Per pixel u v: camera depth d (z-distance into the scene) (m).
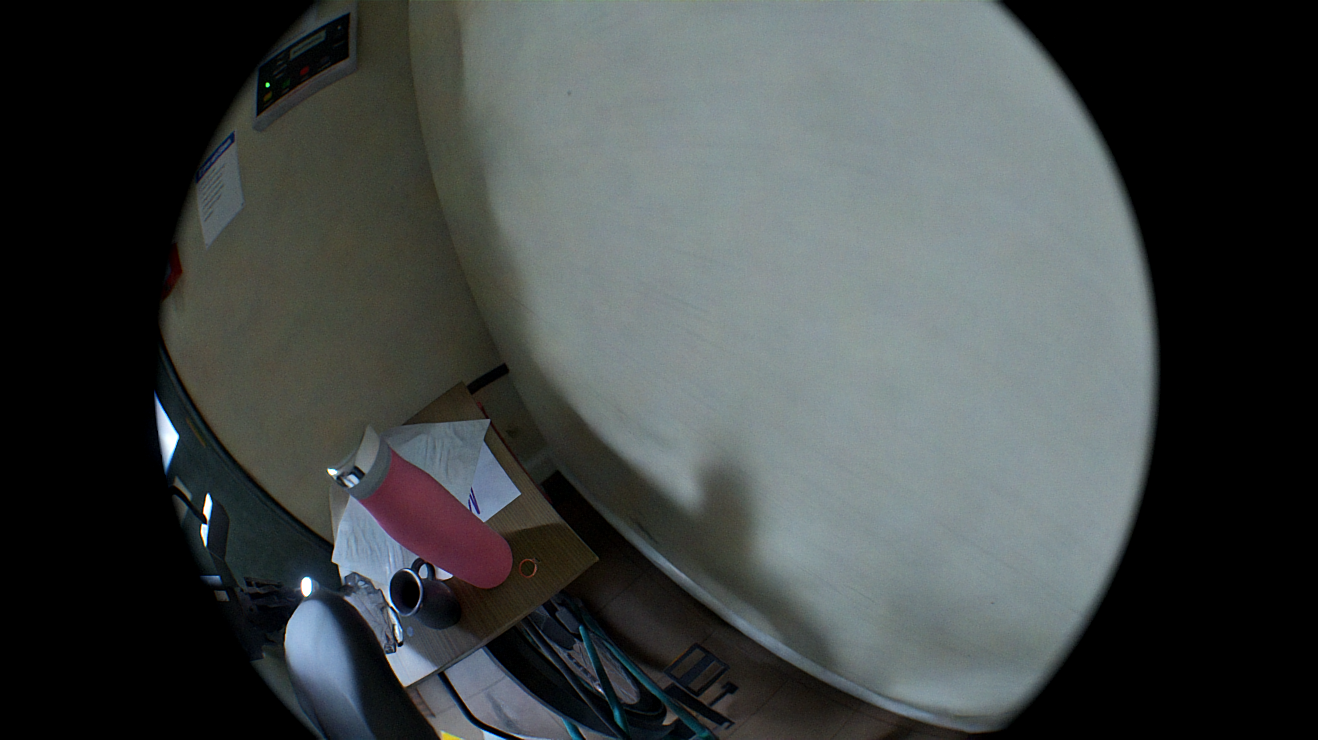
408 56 0.291
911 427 0.124
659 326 0.234
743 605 0.567
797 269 0.133
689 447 0.308
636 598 0.858
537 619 0.501
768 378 0.184
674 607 0.827
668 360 0.251
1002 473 0.085
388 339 0.604
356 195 0.400
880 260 0.101
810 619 0.355
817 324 0.140
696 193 0.147
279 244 0.285
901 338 0.110
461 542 0.218
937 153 0.060
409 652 0.185
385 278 0.544
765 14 0.063
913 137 0.063
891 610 0.199
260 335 0.303
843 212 0.102
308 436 0.470
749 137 0.109
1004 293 0.064
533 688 0.241
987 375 0.082
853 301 0.120
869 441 0.149
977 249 0.067
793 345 0.158
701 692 0.389
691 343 0.219
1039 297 0.051
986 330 0.076
